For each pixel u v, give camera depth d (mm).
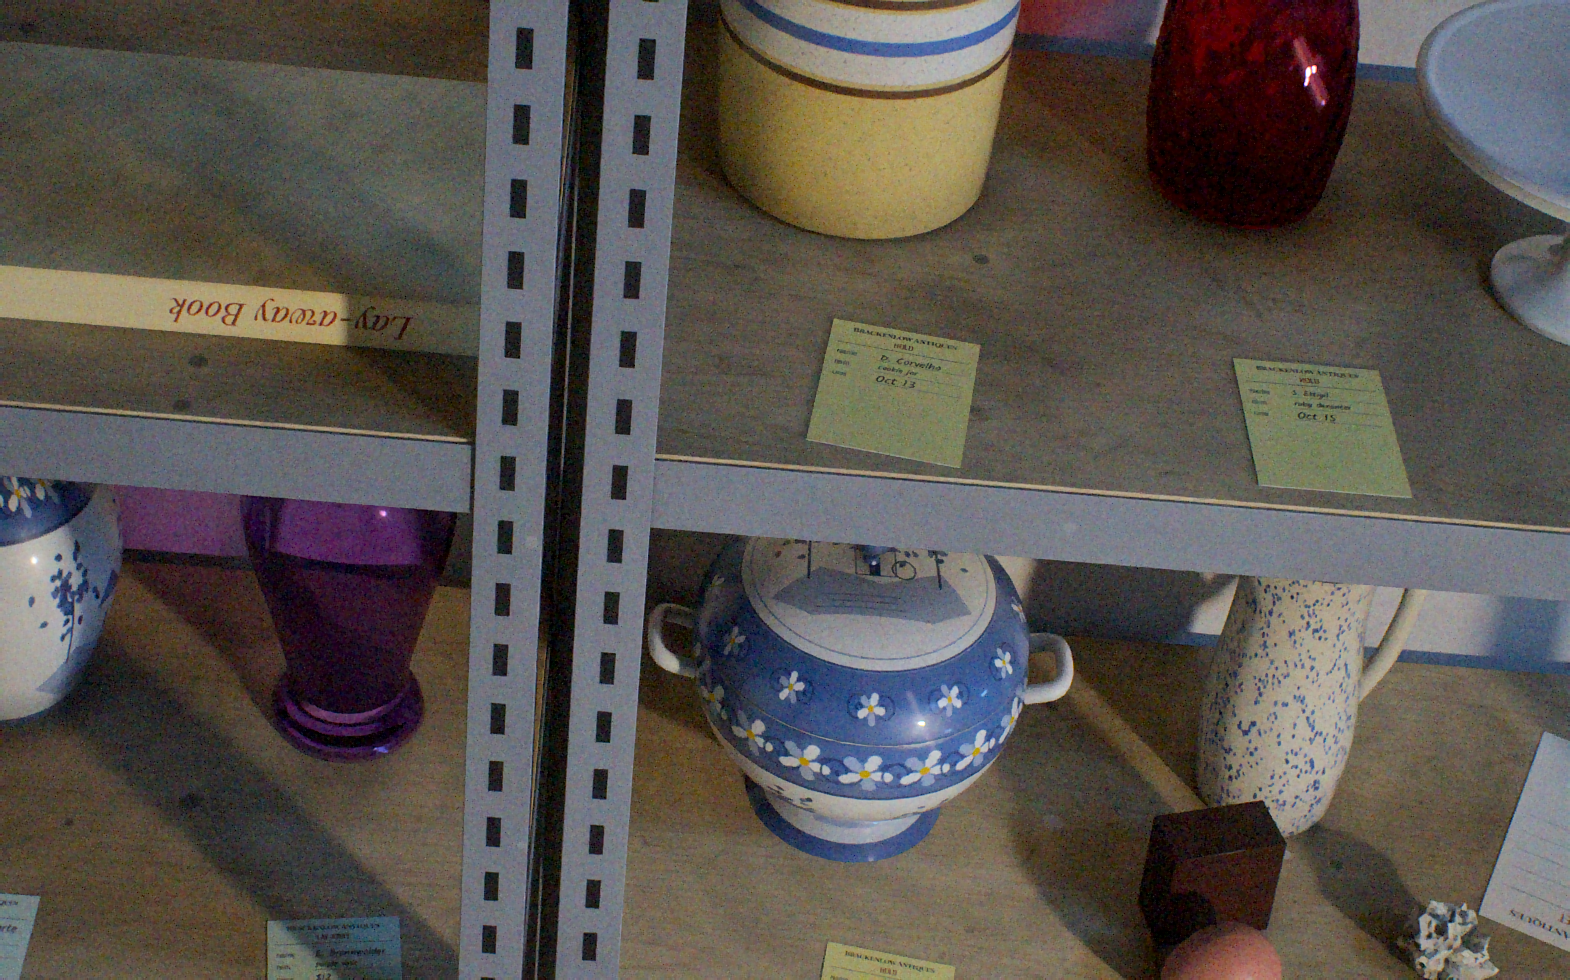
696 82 1865
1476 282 1770
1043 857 2011
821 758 1889
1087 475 1589
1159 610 2209
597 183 2017
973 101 1715
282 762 2014
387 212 1664
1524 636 2220
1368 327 1722
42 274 1593
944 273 1725
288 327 1610
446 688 2085
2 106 1711
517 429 1554
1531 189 1622
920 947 1936
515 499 1578
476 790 1685
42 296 1601
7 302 1603
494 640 1628
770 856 1988
